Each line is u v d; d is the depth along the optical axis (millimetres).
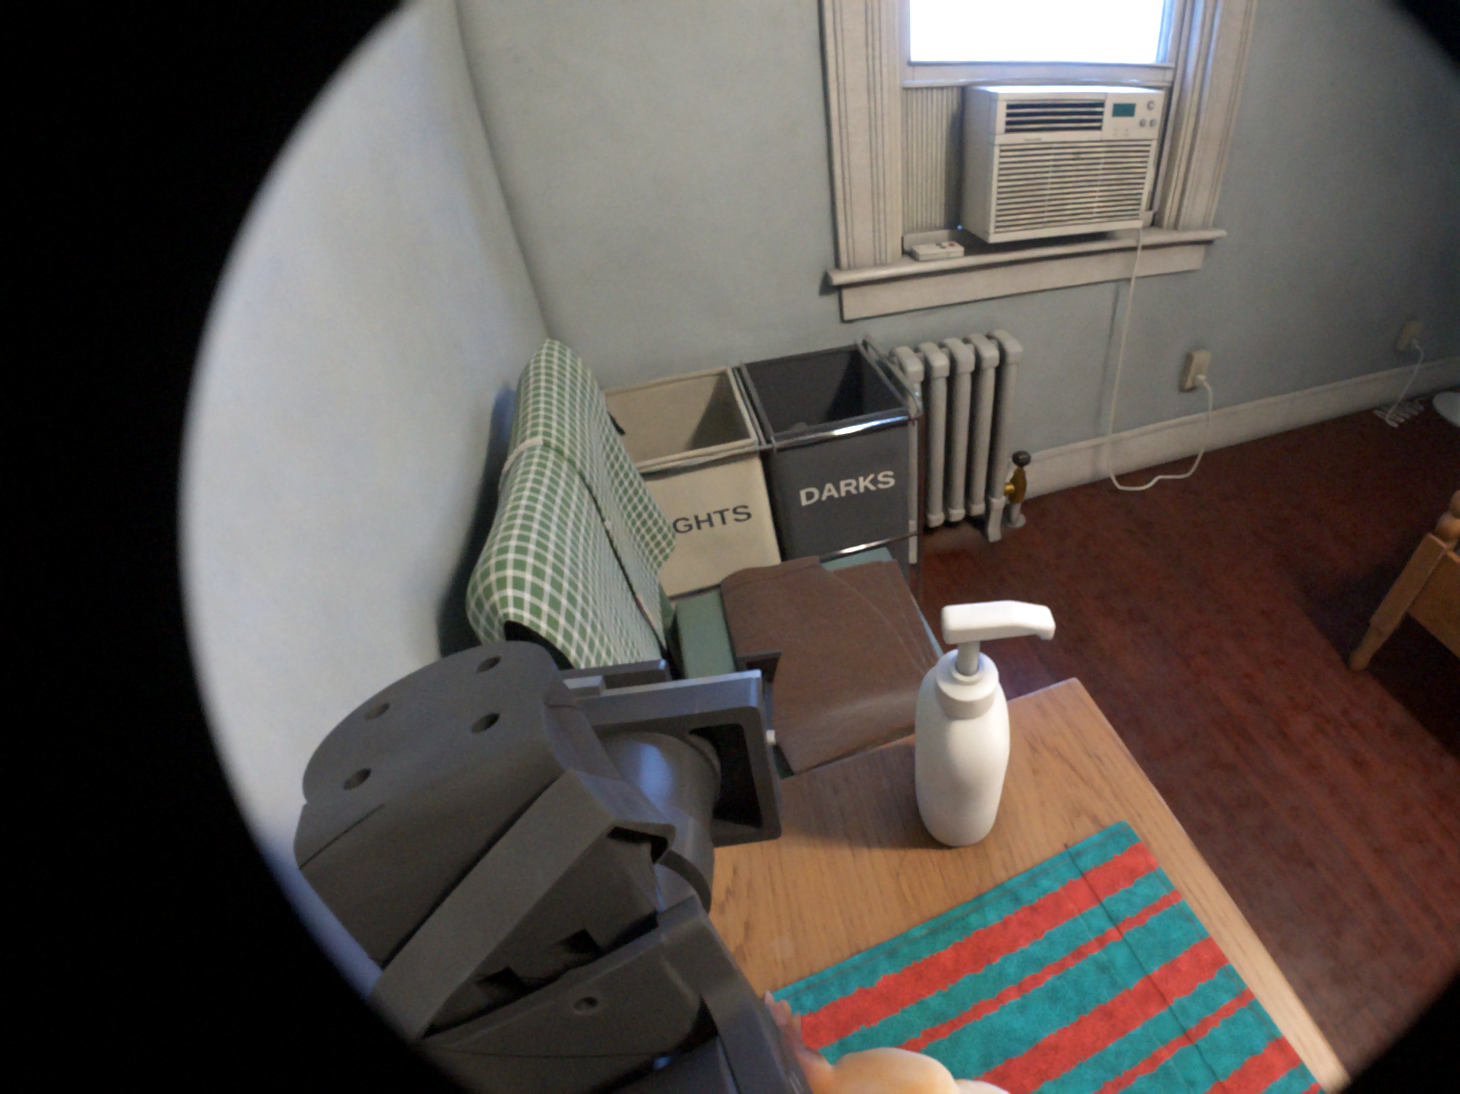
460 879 110
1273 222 1689
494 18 862
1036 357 1689
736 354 1384
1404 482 2048
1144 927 340
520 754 114
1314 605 1628
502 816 112
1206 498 1991
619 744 219
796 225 1261
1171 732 1355
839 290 1380
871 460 1232
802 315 1384
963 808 345
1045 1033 301
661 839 174
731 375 1303
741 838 255
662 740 226
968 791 331
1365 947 982
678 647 1099
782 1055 128
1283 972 970
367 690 362
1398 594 1287
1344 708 1378
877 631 996
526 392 671
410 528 476
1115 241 1500
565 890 121
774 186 1200
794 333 1403
